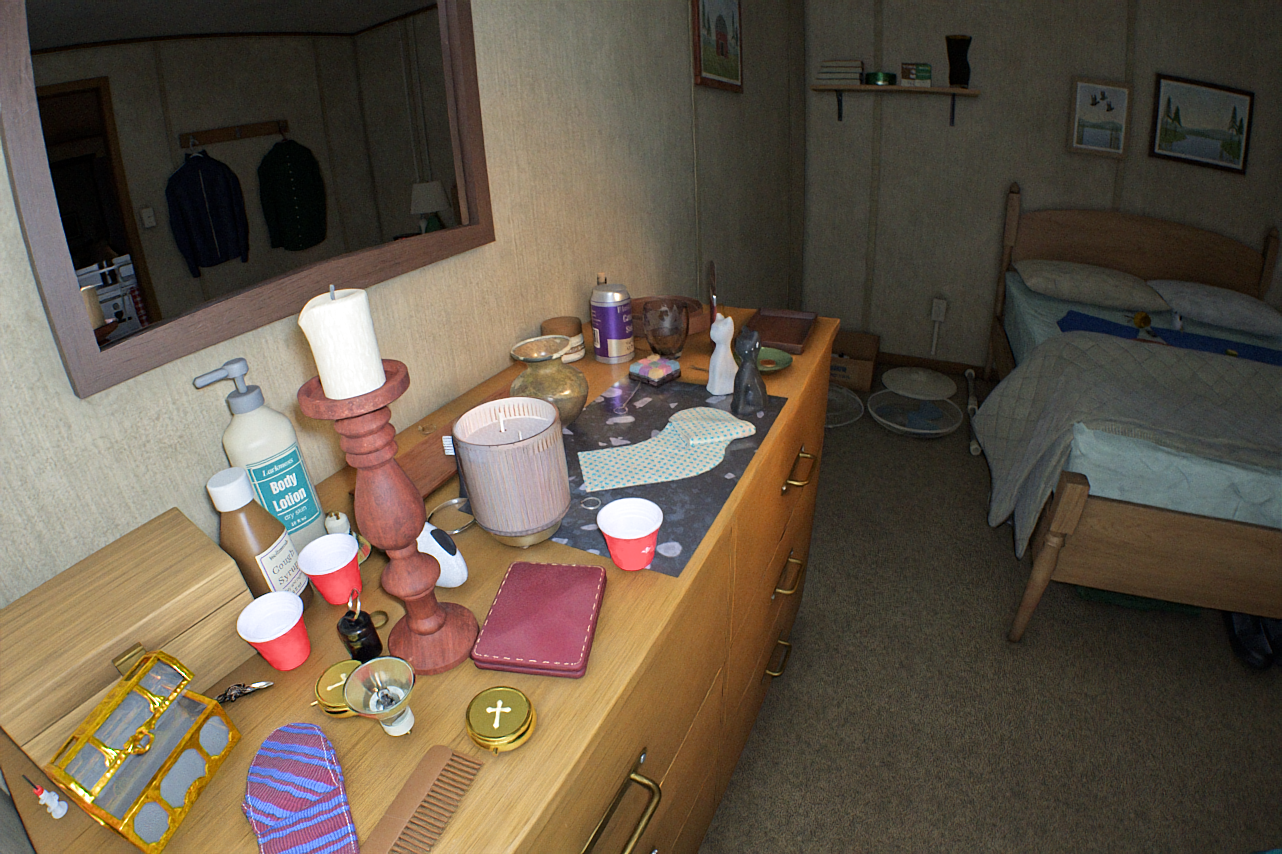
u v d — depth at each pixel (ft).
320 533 1.831
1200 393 3.985
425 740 1.176
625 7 3.647
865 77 7.990
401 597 1.319
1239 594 3.262
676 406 2.646
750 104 6.365
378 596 1.609
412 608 1.353
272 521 1.454
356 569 1.585
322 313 0.991
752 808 3.453
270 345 1.952
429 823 0.994
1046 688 3.938
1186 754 3.061
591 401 2.748
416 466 2.228
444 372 2.832
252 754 1.103
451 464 2.230
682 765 2.144
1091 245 7.620
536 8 2.858
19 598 1.112
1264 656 3.399
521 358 2.305
